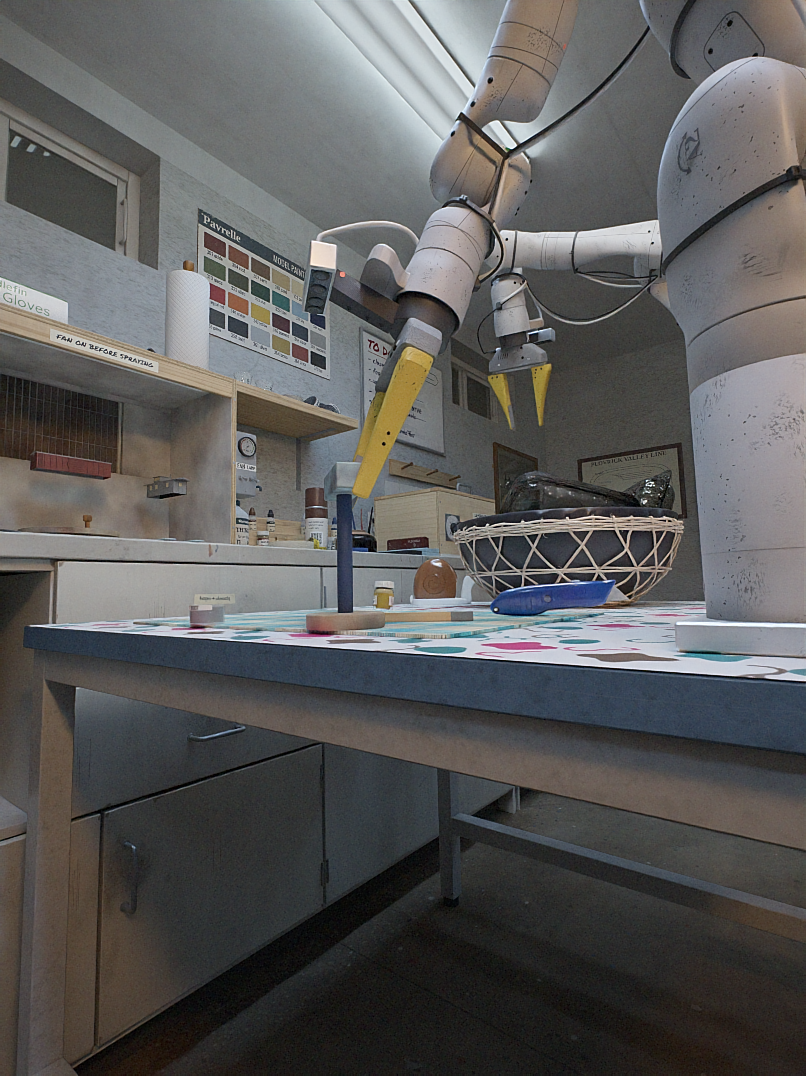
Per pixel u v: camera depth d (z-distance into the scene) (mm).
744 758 231
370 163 1934
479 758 310
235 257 1922
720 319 316
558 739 282
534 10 499
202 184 1845
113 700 908
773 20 355
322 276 502
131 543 949
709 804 238
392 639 425
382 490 2454
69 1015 824
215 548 1076
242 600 1117
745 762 231
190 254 1789
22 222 1413
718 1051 941
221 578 1084
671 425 3383
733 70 312
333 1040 982
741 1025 995
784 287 294
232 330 1888
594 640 384
